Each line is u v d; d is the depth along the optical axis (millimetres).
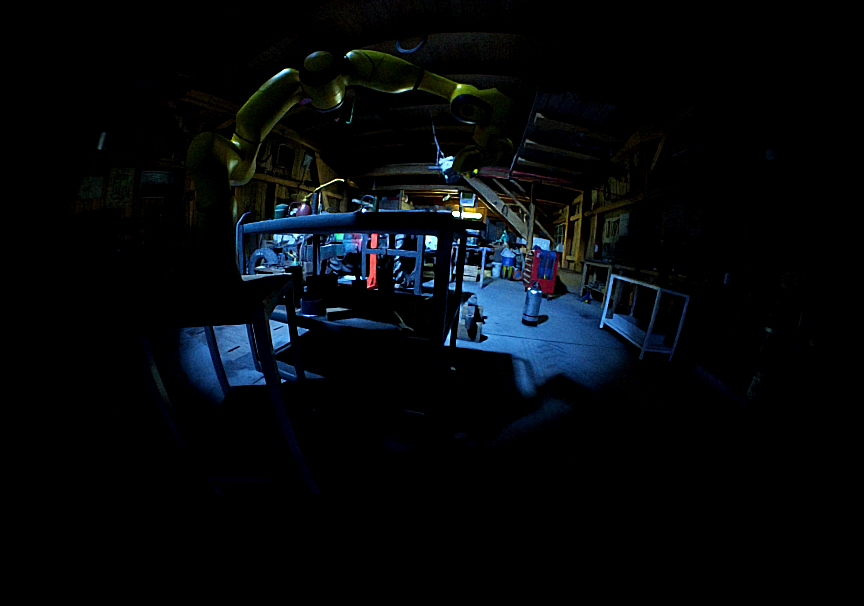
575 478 620
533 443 829
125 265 1101
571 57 1495
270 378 379
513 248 8680
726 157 808
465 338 1885
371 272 2931
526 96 2730
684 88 851
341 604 198
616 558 266
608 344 1966
